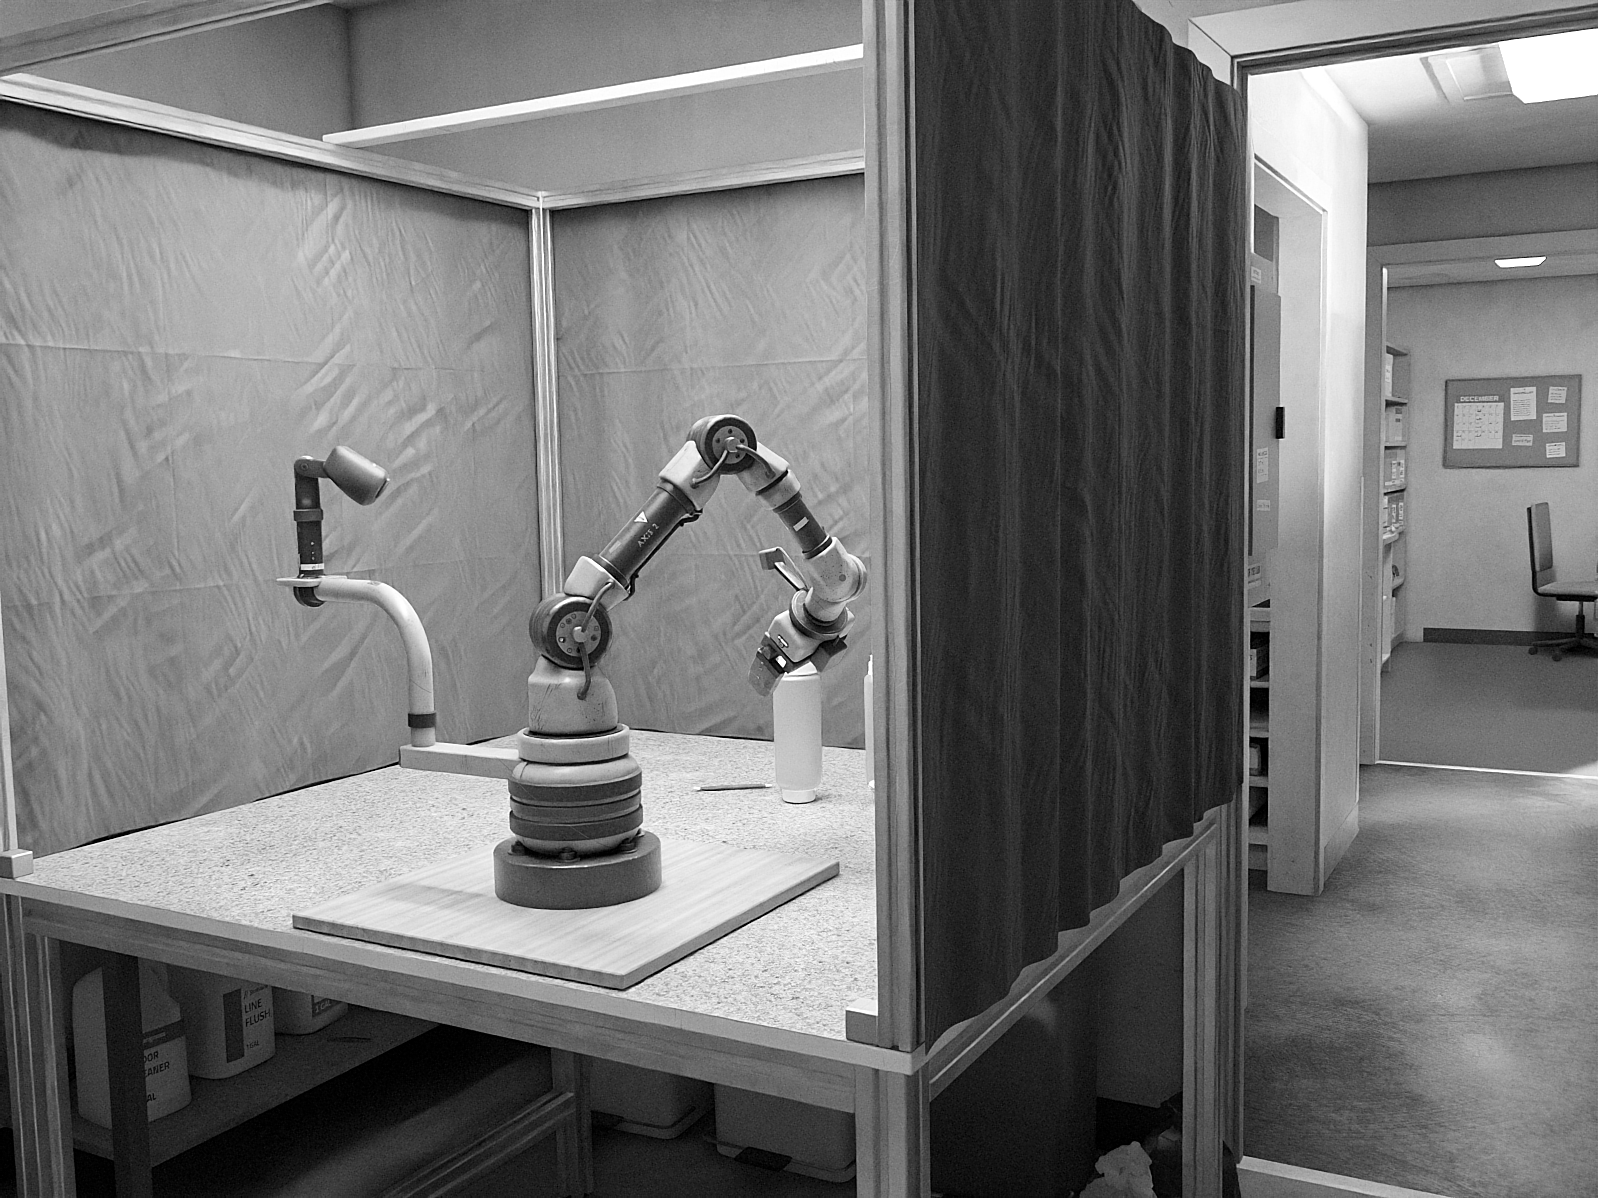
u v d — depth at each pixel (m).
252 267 2.106
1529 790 5.874
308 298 2.201
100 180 1.897
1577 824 5.337
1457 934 4.162
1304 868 4.551
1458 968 3.892
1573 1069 3.250
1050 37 1.341
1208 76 1.834
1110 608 1.543
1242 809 2.781
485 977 1.394
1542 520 9.523
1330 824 4.799
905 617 1.151
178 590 2.004
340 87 3.561
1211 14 2.634
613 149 3.254
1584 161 5.811
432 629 2.441
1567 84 4.247
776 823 1.936
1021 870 1.361
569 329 2.637
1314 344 4.399
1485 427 10.052
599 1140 3.001
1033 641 1.361
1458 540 10.210
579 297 2.621
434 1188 2.382
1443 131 5.205
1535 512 9.386
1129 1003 2.873
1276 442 3.274
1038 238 1.341
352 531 2.279
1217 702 1.970
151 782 1.990
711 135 3.135
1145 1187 2.378
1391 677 8.816
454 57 3.436
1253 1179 2.789
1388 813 5.550
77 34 1.560
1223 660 1.975
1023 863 1.366
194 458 2.020
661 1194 2.775
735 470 1.609
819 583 1.685
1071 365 1.436
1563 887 4.583
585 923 1.479
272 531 2.152
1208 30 2.623
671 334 2.522
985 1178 2.654
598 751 1.549
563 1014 1.365
